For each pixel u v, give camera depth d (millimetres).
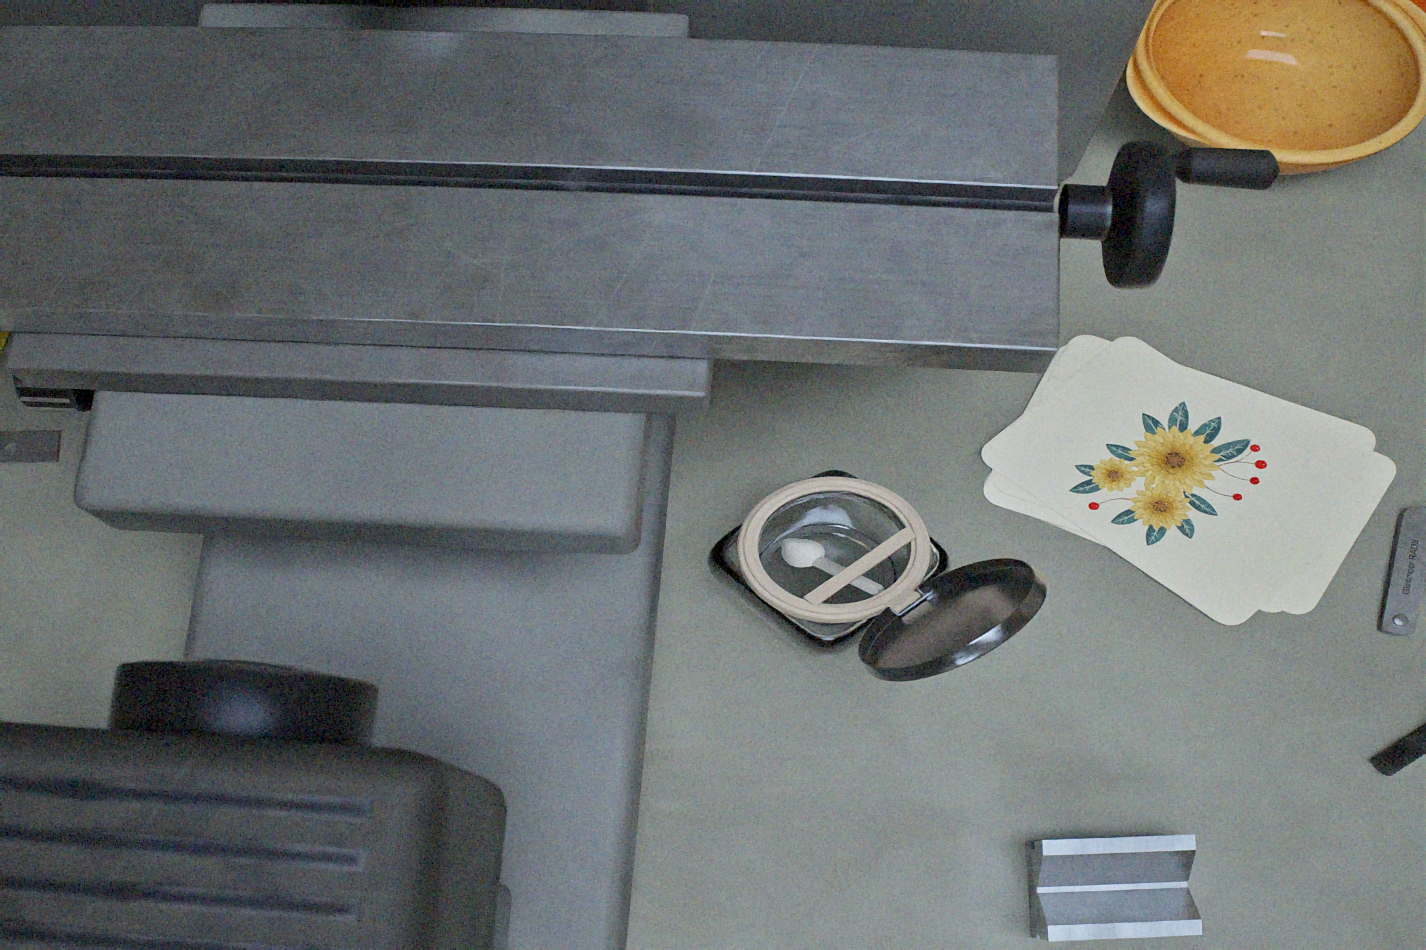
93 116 561
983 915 737
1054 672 772
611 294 538
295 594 711
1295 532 788
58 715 769
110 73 567
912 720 765
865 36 690
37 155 558
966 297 536
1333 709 764
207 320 542
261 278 541
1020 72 563
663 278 539
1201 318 828
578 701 695
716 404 815
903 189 556
